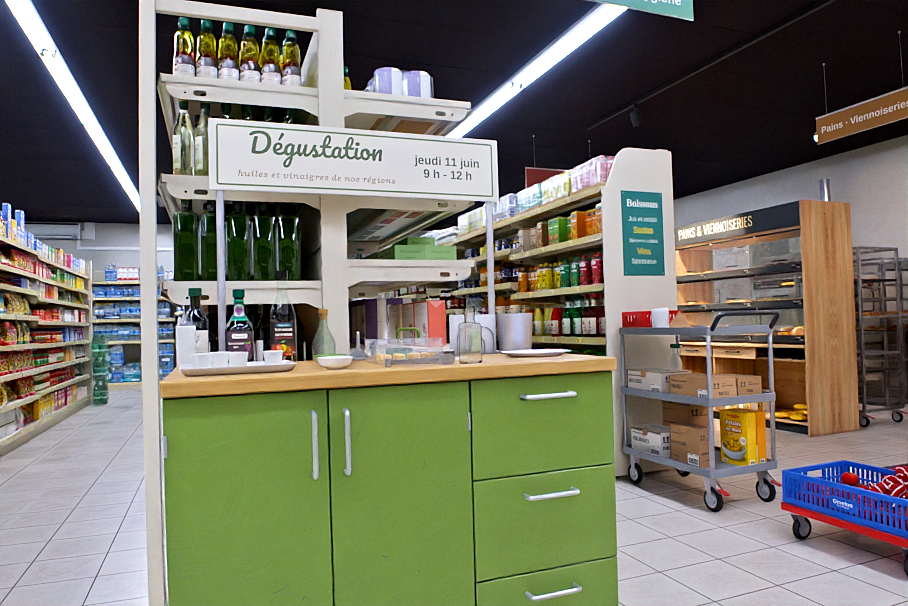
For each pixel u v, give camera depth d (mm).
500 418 1597
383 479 1485
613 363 1699
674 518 3126
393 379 1480
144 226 1790
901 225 7014
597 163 4078
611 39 4398
